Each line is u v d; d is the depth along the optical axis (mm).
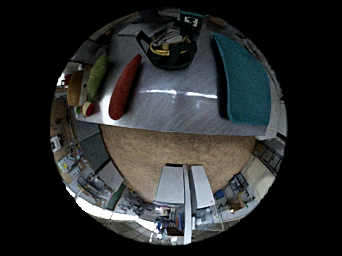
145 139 1210
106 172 1210
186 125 130
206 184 757
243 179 949
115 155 1577
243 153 1066
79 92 83
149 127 140
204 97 109
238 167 1249
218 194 1639
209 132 128
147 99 123
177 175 1022
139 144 1269
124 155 1477
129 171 1738
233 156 1125
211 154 1158
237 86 82
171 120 130
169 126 134
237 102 95
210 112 116
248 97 81
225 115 112
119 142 1353
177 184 834
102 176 993
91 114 159
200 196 564
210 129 126
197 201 492
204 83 100
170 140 1153
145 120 137
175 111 124
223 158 1166
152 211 3108
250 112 91
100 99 134
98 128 1224
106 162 1398
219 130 124
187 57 85
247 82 67
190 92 110
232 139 1003
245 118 92
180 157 1248
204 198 511
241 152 1064
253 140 899
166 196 618
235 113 101
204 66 88
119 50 78
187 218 249
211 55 73
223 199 1276
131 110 133
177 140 1138
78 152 569
